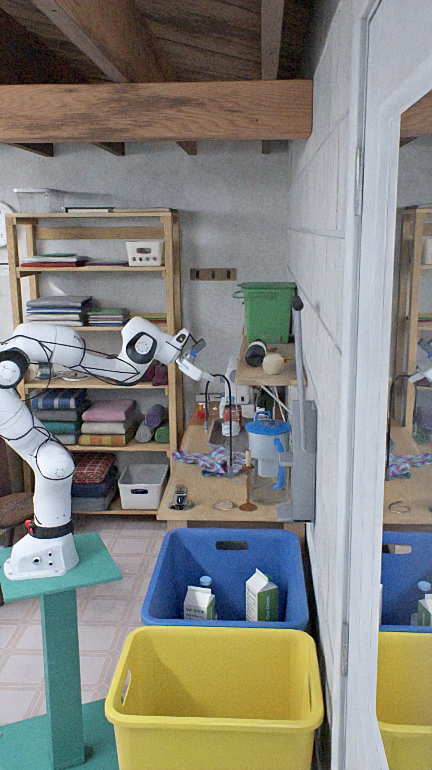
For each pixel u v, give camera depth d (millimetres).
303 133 1971
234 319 4157
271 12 1338
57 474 2023
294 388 2959
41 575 2112
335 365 1324
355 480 1049
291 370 2281
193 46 2583
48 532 2123
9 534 3334
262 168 3967
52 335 2003
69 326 3857
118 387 3892
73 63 2842
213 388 4254
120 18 1843
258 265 4082
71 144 4000
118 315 3839
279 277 4089
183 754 1352
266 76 1903
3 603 3304
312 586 1896
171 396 3884
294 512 1811
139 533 4076
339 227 1280
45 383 3938
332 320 1397
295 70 2997
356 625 1038
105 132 1995
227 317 4157
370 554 975
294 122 1960
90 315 3854
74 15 1395
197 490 2374
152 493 4024
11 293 3814
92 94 1976
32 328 1993
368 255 930
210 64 2872
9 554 2264
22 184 4064
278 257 4066
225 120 1970
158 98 1968
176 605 2103
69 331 2039
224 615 2163
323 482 1593
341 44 1267
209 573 2150
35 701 2653
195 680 1629
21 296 3876
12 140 2083
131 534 4064
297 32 2411
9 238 3752
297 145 2854
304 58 2387
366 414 946
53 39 2482
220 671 1622
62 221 4095
